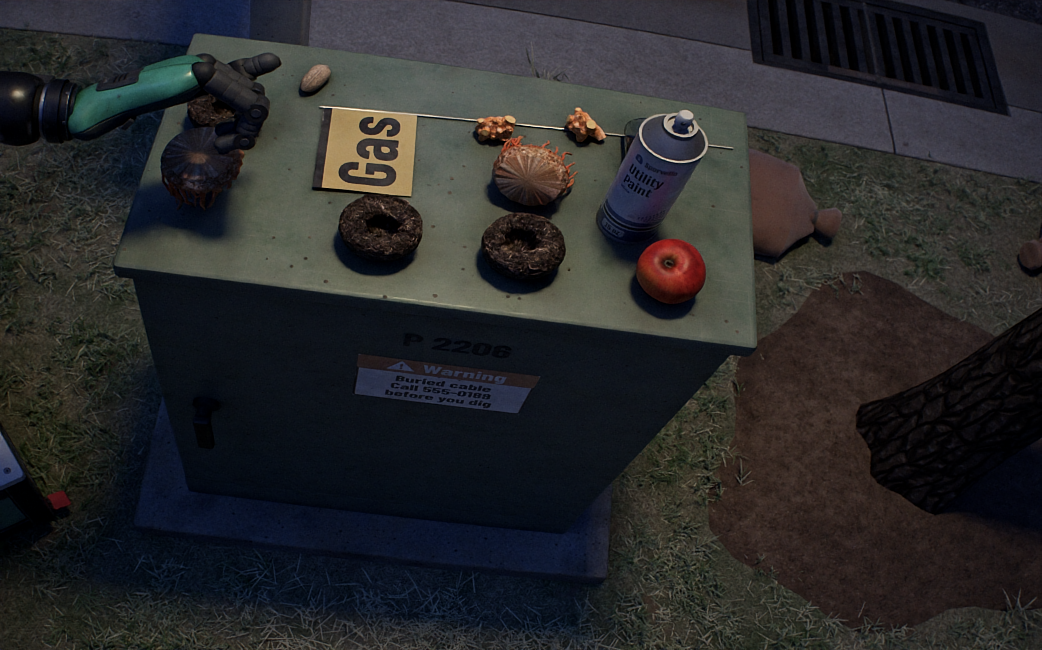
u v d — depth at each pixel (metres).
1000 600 2.049
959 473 1.982
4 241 2.011
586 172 1.242
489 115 1.258
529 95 1.284
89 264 2.066
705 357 1.216
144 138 2.232
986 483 2.168
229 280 1.098
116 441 1.905
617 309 1.160
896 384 2.246
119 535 1.827
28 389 1.923
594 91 1.305
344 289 1.115
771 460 2.112
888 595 2.014
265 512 1.847
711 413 2.138
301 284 1.109
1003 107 2.768
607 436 1.458
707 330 1.167
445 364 1.275
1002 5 2.988
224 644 1.766
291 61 1.249
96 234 2.094
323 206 1.159
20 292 2.012
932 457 1.989
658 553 1.979
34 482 1.746
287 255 1.122
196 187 1.062
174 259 1.097
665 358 1.224
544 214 1.203
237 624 1.792
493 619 1.876
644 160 1.072
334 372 1.317
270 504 1.856
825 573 2.016
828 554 2.035
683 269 1.121
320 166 1.178
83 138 0.947
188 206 1.130
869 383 2.235
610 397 1.335
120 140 2.219
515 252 1.120
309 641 1.800
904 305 2.356
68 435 1.881
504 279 1.154
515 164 1.153
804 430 2.155
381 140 1.210
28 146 2.173
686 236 1.223
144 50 2.336
